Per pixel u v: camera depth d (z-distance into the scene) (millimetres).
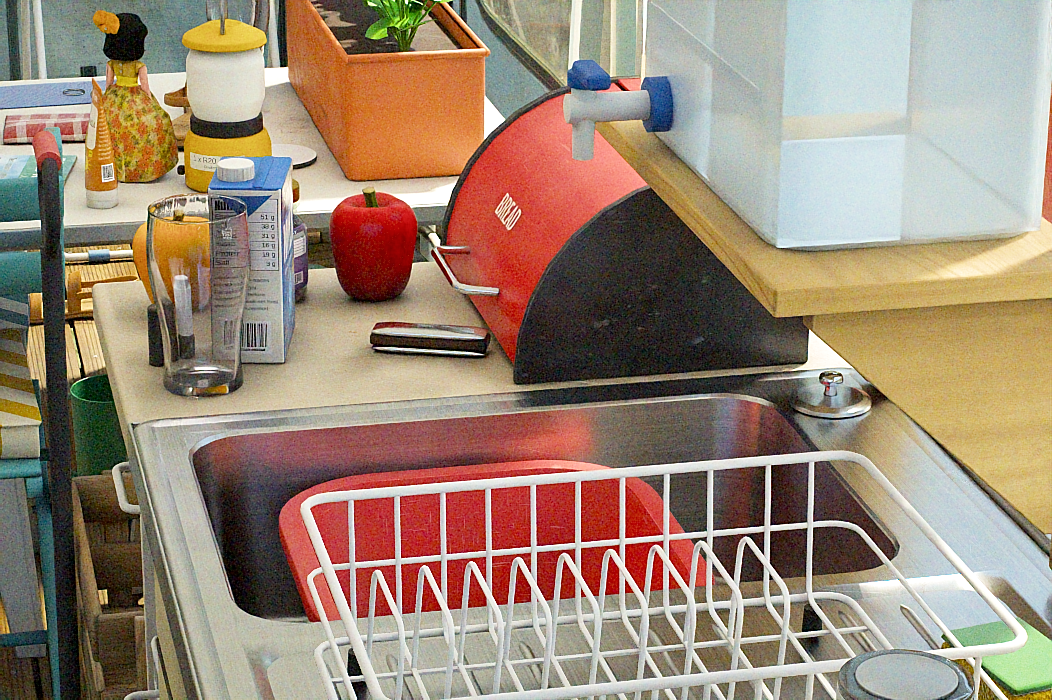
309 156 3343
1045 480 1833
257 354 2302
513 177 2423
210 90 3169
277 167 2308
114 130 3243
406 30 3290
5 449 3117
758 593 1881
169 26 5809
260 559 2190
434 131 3264
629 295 2258
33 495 3104
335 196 3209
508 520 2188
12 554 3626
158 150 3243
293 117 3538
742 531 1809
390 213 2424
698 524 2269
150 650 2627
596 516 2179
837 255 1776
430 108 3253
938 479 2074
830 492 2097
